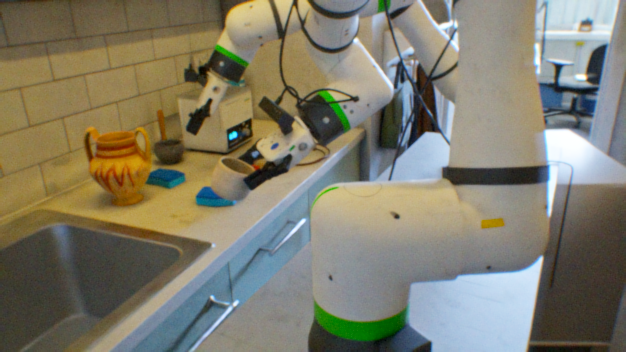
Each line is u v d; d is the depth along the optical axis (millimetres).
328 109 968
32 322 1145
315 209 608
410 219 579
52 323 1195
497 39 585
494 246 588
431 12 2097
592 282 1839
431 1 2124
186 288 920
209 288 1030
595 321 1904
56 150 1322
